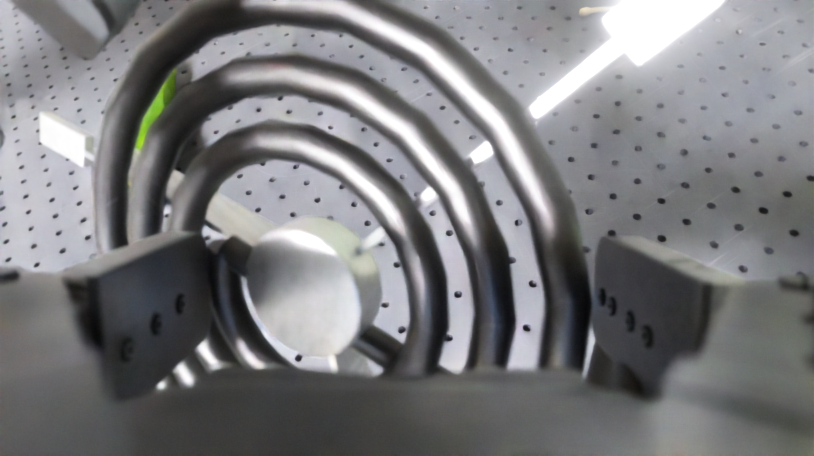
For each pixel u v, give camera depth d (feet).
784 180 1.304
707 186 1.331
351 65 1.841
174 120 0.317
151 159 0.337
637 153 1.425
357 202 1.493
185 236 0.313
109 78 2.048
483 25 1.844
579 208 1.358
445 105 1.651
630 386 0.275
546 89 1.617
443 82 0.238
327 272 0.307
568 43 1.718
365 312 0.313
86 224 1.623
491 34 1.809
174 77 1.877
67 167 1.790
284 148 0.287
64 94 2.039
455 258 1.336
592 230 1.315
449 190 0.251
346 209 1.484
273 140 0.289
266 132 0.291
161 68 0.316
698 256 1.230
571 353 0.251
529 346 1.177
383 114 0.255
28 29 2.380
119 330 0.238
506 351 0.272
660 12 0.213
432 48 0.236
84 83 2.058
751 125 1.414
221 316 0.351
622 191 1.365
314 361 1.243
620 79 1.589
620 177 1.390
